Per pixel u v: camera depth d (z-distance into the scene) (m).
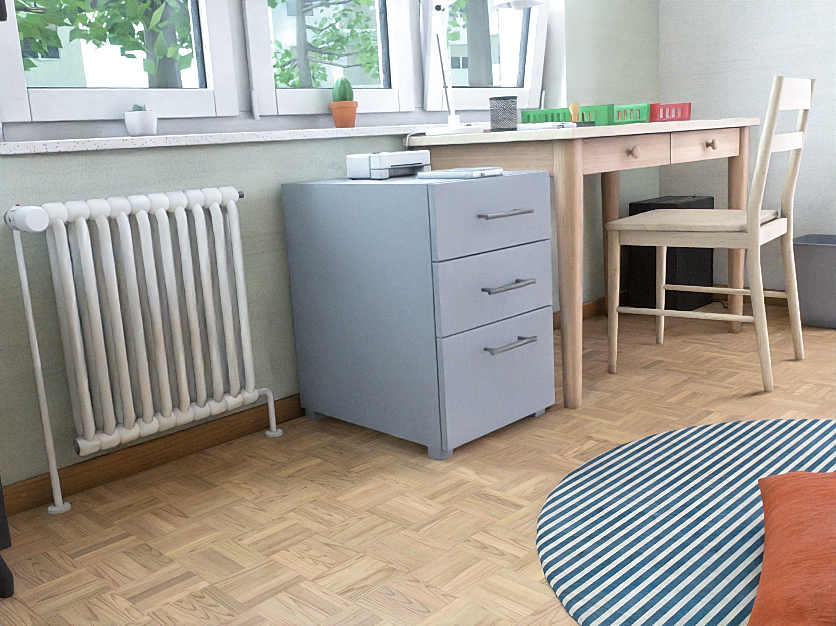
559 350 2.818
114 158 1.845
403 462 1.922
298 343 2.222
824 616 1.038
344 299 2.049
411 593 1.367
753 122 2.741
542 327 2.100
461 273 1.858
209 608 1.357
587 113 2.597
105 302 1.811
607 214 3.175
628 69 3.303
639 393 2.318
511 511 1.642
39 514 1.754
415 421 1.946
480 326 1.933
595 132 2.089
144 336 1.894
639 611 1.269
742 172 2.778
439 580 1.402
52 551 1.585
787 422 2.017
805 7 3.029
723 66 3.280
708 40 3.303
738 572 1.362
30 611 1.379
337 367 2.120
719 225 2.246
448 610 1.311
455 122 2.413
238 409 2.150
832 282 2.851
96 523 1.695
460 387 1.896
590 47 3.101
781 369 2.464
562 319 2.183
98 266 1.793
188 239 1.890
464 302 1.875
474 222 1.871
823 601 1.056
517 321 2.023
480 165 2.289
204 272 1.929
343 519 1.649
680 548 1.449
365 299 1.992
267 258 2.165
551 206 3.031
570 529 1.541
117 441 1.830
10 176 1.694
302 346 2.211
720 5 3.244
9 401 1.739
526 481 1.778
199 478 1.897
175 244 1.916
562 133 2.042
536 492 1.721
